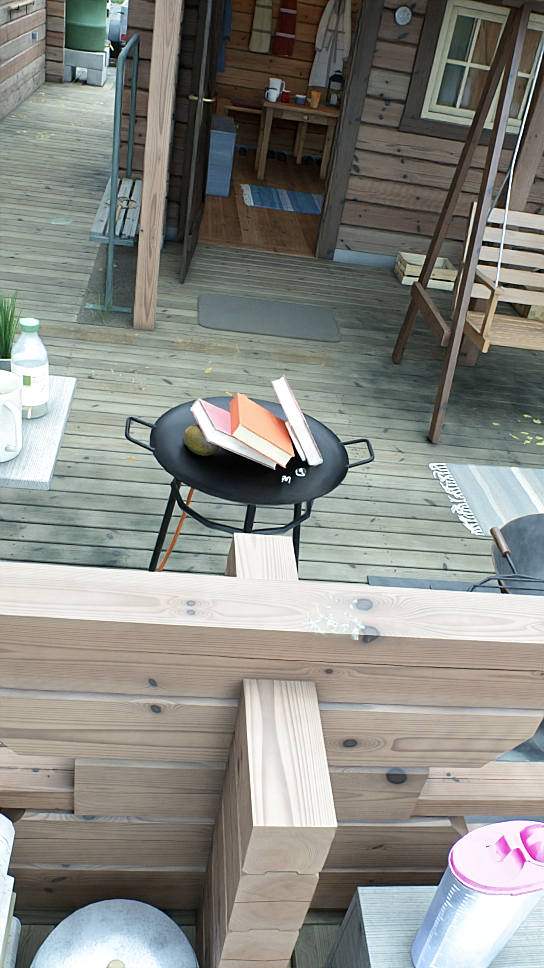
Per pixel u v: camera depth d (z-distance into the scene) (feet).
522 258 12.127
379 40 15.591
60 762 4.621
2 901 4.371
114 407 11.090
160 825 4.687
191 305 14.566
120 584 3.914
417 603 4.150
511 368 14.509
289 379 12.699
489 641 3.999
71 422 10.585
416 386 13.211
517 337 11.355
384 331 15.003
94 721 4.099
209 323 13.931
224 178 20.893
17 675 3.858
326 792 3.527
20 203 18.030
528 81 16.309
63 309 13.547
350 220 17.619
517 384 13.959
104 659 3.842
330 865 5.107
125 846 4.788
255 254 17.550
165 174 11.951
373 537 9.524
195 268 16.219
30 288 14.071
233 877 3.790
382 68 15.901
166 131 11.597
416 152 16.884
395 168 17.044
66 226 17.168
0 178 19.468
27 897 5.045
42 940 5.178
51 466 4.929
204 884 5.055
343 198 17.268
